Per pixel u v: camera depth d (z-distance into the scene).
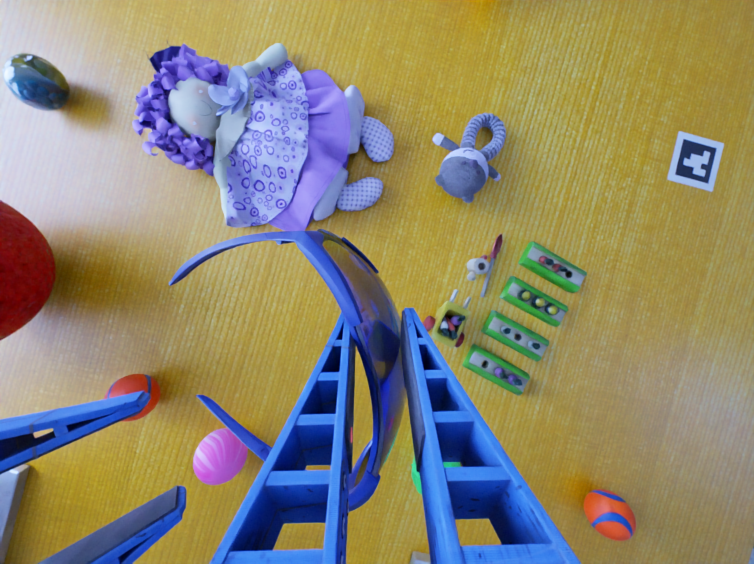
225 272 0.470
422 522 0.493
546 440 0.501
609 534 0.451
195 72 0.407
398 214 0.482
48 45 0.451
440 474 0.074
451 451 0.097
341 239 0.150
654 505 0.513
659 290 0.507
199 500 0.474
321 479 0.074
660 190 0.504
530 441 0.500
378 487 0.488
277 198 0.463
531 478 0.501
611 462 0.508
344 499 0.080
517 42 0.488
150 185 0.462
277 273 0.474
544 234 0.495
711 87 0.506
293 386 0.478
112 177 0.459
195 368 0.470
